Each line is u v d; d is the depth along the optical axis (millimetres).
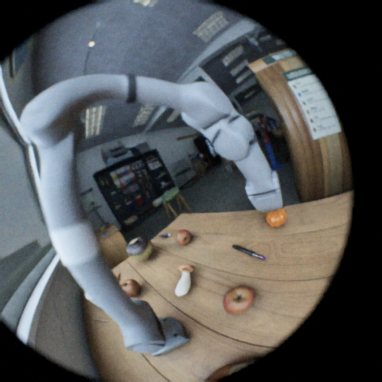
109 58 1014
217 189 2926
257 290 121
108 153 3272
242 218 393
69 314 168
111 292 90
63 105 66
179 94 117
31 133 57
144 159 4207
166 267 381
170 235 600
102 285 86
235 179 2800
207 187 3546
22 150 572
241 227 354
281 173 1456
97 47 655
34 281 175
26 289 109
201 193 3341
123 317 87
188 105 129
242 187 2161
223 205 2020
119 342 106
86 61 833
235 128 131
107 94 99
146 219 3683
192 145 6518
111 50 845
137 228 3284
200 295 206
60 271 357
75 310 215
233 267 231
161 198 2443
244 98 5245
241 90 3533
